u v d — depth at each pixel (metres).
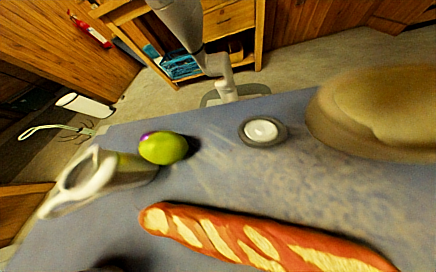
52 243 0.168
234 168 0.158
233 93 0.506
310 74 0.986
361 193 0.111
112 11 0.723
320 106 0.103
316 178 0.127
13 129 2.468
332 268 0.079
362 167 0.121
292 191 0.126
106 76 1.719
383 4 0.991
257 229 0.101
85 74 1.483
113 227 0.157
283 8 1.022
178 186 0.165
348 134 0.088
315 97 0.114
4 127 2.515
